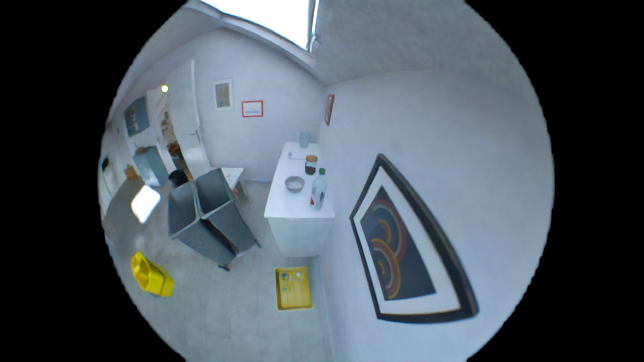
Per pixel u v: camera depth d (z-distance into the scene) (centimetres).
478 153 8.9
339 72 54.9
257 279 92.6
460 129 11.2
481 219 8.0
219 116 118.4
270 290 87.6
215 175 85.7
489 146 7.0
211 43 49.7
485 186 8.0
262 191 189.4
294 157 117.4
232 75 90.2
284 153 124.5
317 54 62.4
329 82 97.5
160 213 91.0
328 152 101.7
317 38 39.3
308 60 76.2
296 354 39.7
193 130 101.8
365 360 15.1
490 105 5.3
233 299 67.6
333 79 78.0
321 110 143.4
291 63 98.8
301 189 84.4
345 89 62.3
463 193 11.4
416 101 19.0
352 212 47.3
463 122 10.4
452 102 11.3
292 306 79.2
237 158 165.8
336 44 27.6
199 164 139.1
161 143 104.5
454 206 12.7
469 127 9.6
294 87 119.1
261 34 50.5
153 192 105.8
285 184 83.4
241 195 173.1
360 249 38.0
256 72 96.9
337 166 75.8
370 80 35.5
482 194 8.4
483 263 5.8
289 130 154.9
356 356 20.6
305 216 71.4
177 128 96.5
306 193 86.1
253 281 89.7
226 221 68.7
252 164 178.1
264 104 125.6
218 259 73.5
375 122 35.6
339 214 68.0
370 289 27.8
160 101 145.7
